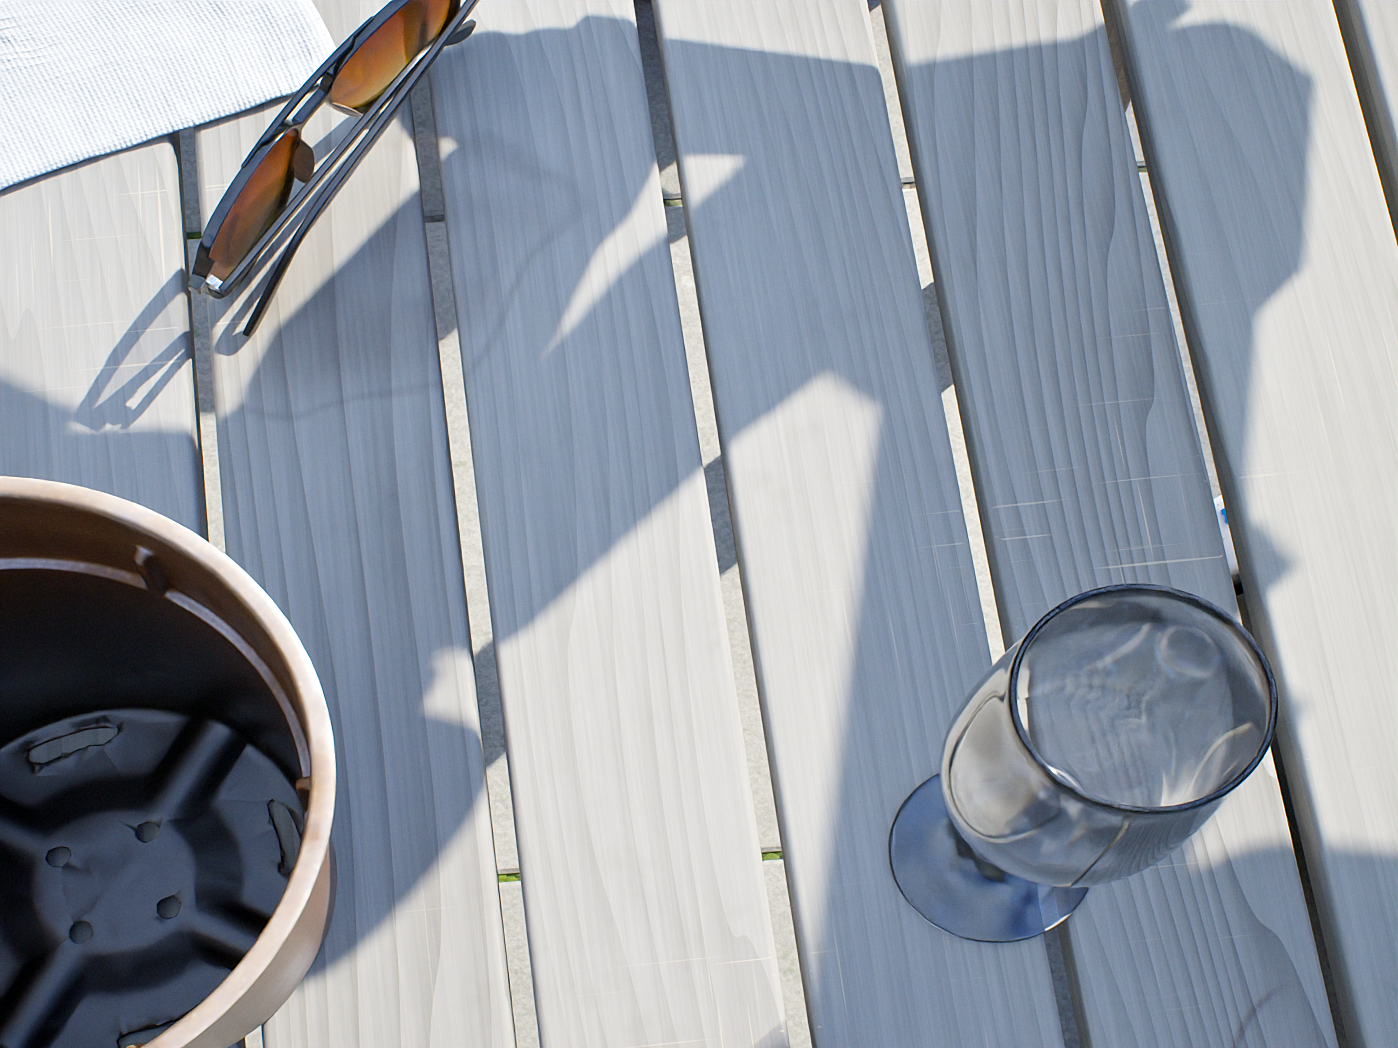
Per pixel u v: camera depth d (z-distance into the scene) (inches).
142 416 27.25
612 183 28.40
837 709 26.19
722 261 28.06
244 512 26.87
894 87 61.90
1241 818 25.84
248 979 18.91
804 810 25.79
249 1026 24.14
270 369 27.48
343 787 25.79
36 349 27.52
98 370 27.44
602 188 28.37
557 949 25.22
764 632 26.48
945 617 26.58
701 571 26.72
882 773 25.95
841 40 29.14
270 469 27.05
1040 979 25.20
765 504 27.01
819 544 26.86
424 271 27.98
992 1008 25.09
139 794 25.52
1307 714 26.27
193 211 60.30
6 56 28.72
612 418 27.34
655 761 25.95
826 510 27.00
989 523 27.09
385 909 25.33
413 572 26.65
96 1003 24.84
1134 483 27.18
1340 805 25.91
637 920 25.34
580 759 25.94
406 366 27.52
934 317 59.62
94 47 28.80
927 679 26.33
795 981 53.81
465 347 27.63
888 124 28.78
